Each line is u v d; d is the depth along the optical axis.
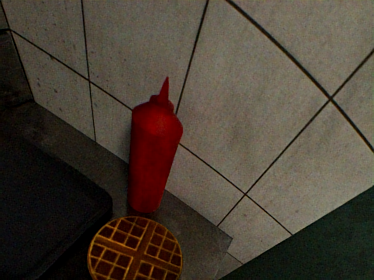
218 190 0.383
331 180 0.267
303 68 0.178
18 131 0.292
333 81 0.175
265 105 0.225
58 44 0.244
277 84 0.200
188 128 0.296
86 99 0.314
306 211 0.332
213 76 0.220
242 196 0.370
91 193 0.336
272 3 0.144
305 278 0.641
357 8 0.124
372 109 0.178
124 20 0.196
